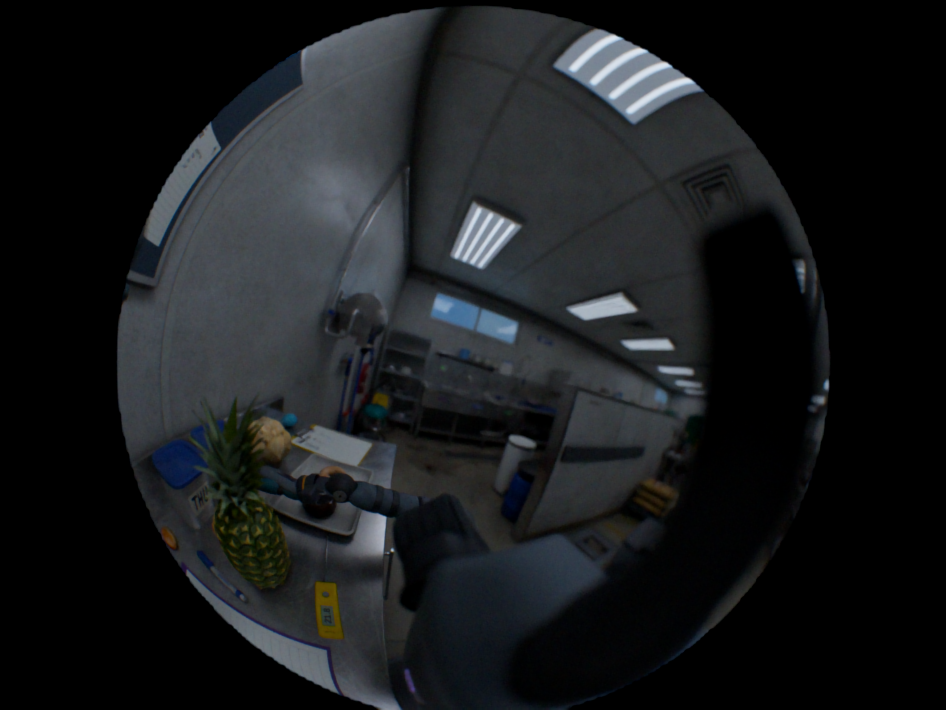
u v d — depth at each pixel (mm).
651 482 1612
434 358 3702
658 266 1467
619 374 5477
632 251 1484
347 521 341
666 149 407
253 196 217
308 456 512
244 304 363
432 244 2549
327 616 94
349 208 759
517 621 52
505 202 1509
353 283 1244
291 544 200
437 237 2351
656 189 741
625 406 1540
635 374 5834
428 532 150
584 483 1430
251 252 317
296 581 130
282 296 552
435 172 1279
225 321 298
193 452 121
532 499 1318
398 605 533
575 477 1381
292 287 598
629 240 1372
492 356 4062
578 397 1318
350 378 1797
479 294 3915
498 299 4015
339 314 1124
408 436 2993
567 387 1375
